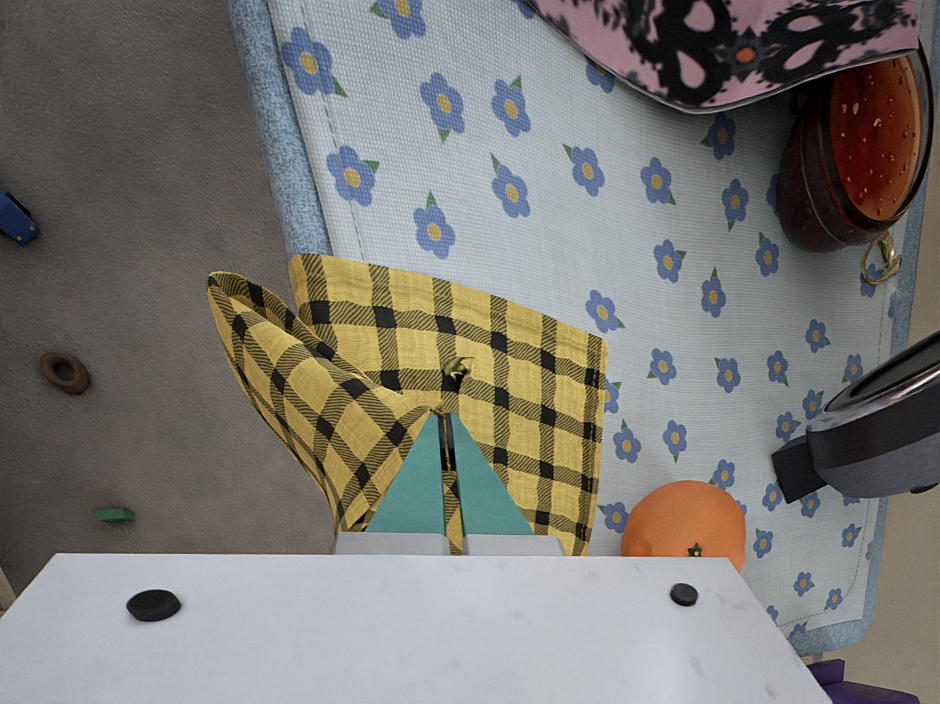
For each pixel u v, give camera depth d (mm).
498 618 73
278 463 841
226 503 827
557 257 189
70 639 57
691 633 79
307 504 876
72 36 625
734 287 222
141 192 688
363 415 162
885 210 205
